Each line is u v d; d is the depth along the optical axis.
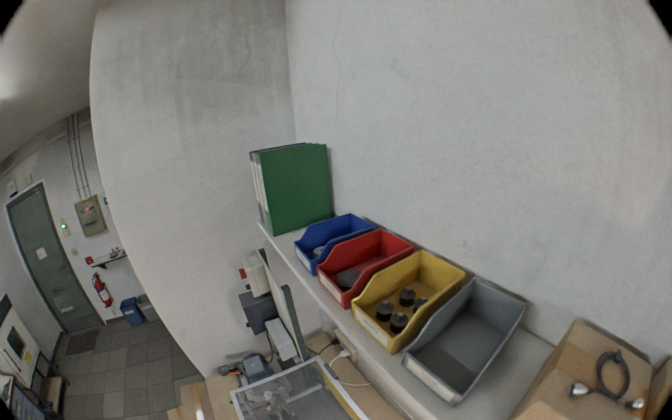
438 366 0.271
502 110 0.261
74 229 1.562
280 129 0.881
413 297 0.388
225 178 0.826
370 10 0.388
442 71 0.322
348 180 0.674
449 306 0.303
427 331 0.288
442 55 0.308
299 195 0.703
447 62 0.307
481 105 0.288
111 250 1.925
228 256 0.921
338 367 1.024
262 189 0.666
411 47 0.352
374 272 0.414
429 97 0.365
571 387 0.101
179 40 0.552
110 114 0.505
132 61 0.483
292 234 0.707
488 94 0.271
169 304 0.819
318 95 0.682
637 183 0.104
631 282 0.116
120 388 1.217
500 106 0.261
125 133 0.563
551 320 0.244
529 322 0.283
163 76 0.575
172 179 0.715
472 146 0.326
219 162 0.795
